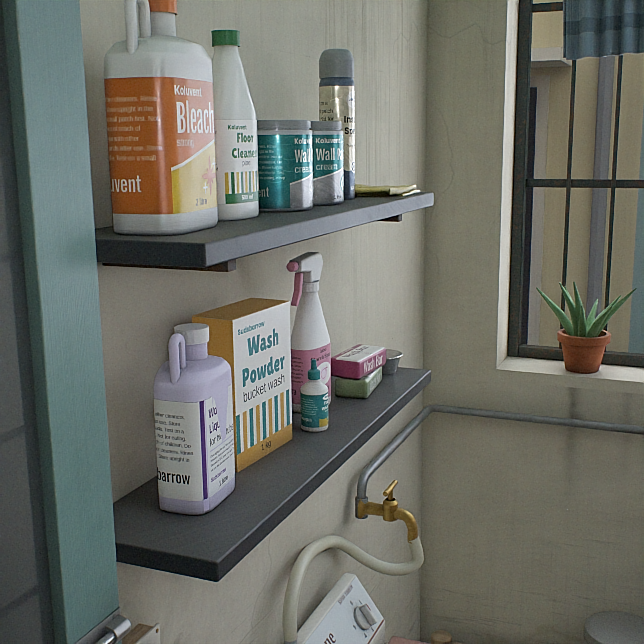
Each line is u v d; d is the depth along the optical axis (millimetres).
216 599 1356
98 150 1010
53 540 826
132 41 885
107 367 1055
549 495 2307
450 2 2158
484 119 2181
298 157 1193
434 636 2437
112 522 900
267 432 1234
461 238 2263
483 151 2198
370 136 1860
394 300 2095
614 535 2261
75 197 810
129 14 879
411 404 2293
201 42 1203
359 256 1848
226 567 946
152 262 883
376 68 1866
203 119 959
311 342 1403
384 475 2117
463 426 2362
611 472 2232
